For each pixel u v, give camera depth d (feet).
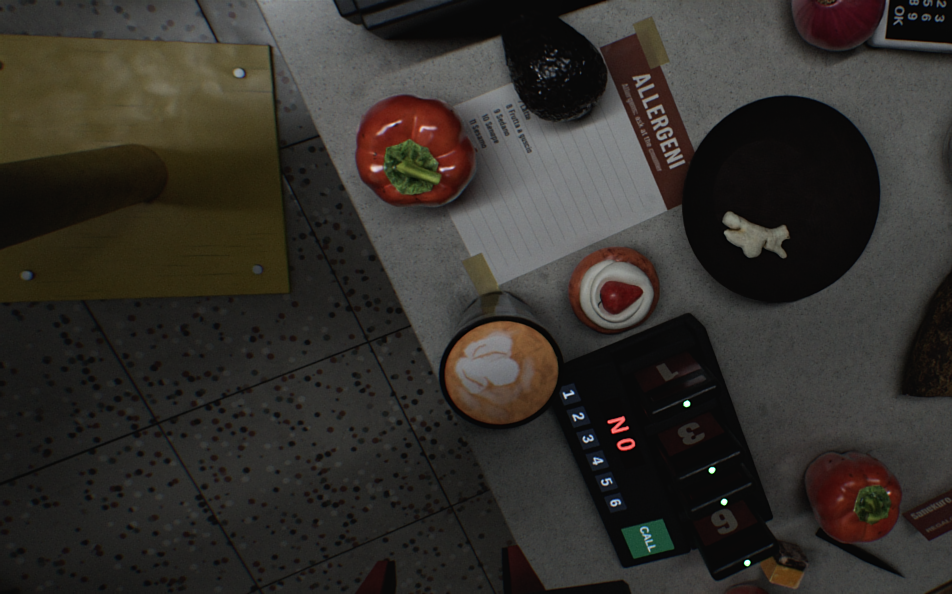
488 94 2.145
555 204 2.253
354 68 2.048
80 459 4.923
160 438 5.017
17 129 4.449
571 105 2.003
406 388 5.353
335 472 5.347
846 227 2.402
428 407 5.418
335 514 5.406
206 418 5.063
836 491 2.416
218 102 4.677
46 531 4.959
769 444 2.599
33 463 4.860
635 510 2.396
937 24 2.334
